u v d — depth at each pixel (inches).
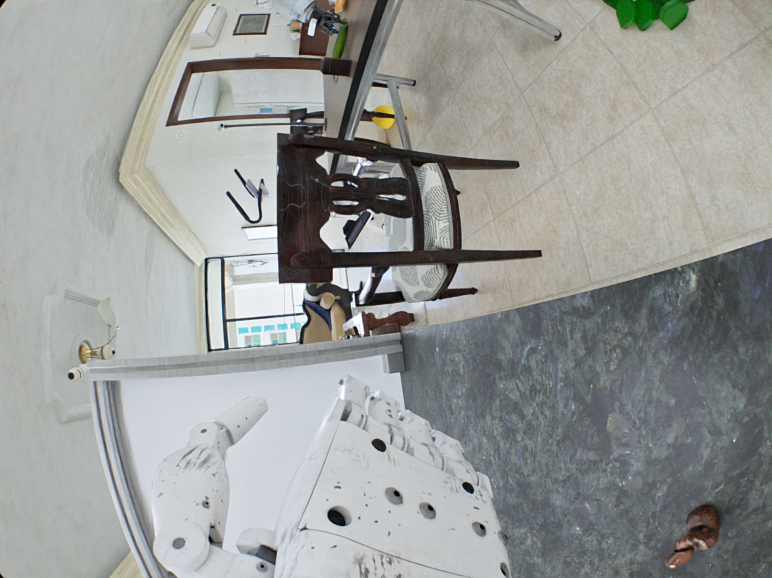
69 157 40.61
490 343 12.41
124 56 51.89
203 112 150.27
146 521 14.31
